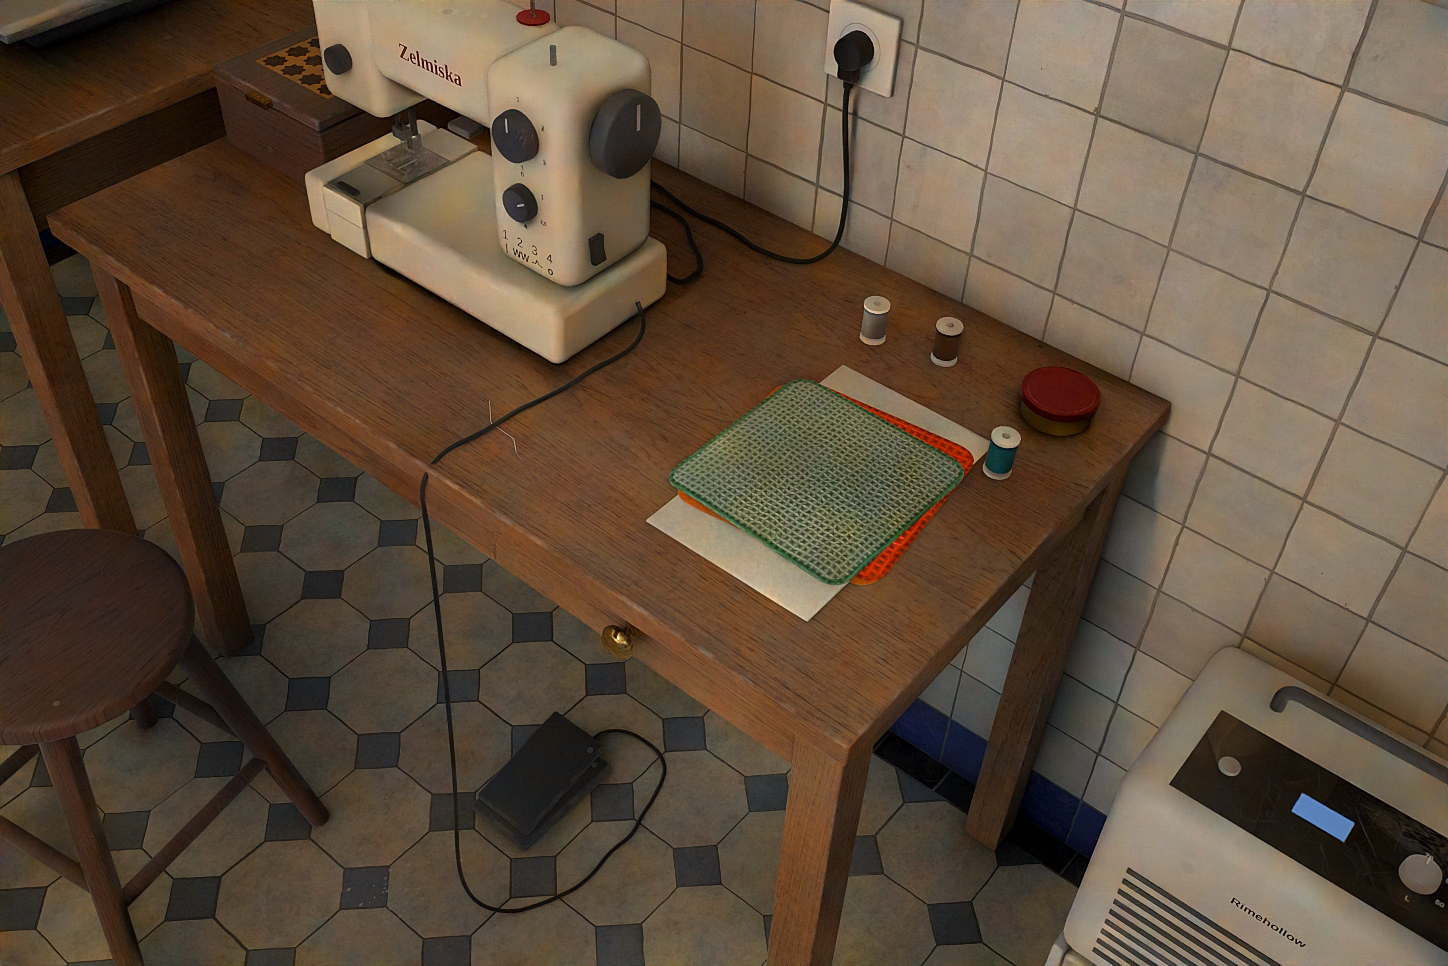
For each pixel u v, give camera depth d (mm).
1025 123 1369
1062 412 1358
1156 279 1365
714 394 1404
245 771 1741
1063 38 1297
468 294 1443
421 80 1377
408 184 1533
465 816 1898
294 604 2159
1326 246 1238
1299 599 1450
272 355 1420
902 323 1503
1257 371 1345
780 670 1152
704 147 1667
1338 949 1260
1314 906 1255
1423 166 1150
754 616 1193
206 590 1975
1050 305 1462
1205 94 1237
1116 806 1362
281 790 1916
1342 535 1378
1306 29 1153
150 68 1716
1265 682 1424
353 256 1551
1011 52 1339
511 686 2061
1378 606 1394
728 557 1240
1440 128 1126
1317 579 1423
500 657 2100
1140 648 1630
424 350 1436
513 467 1315
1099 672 1694
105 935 1613
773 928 1393
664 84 1656
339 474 2371
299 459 2394
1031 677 1663
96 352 2579
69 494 2311
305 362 1414
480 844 1868
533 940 1772
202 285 1501
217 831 1866
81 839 1535
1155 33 1238
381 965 1739
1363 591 1396
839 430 1360
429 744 1981
